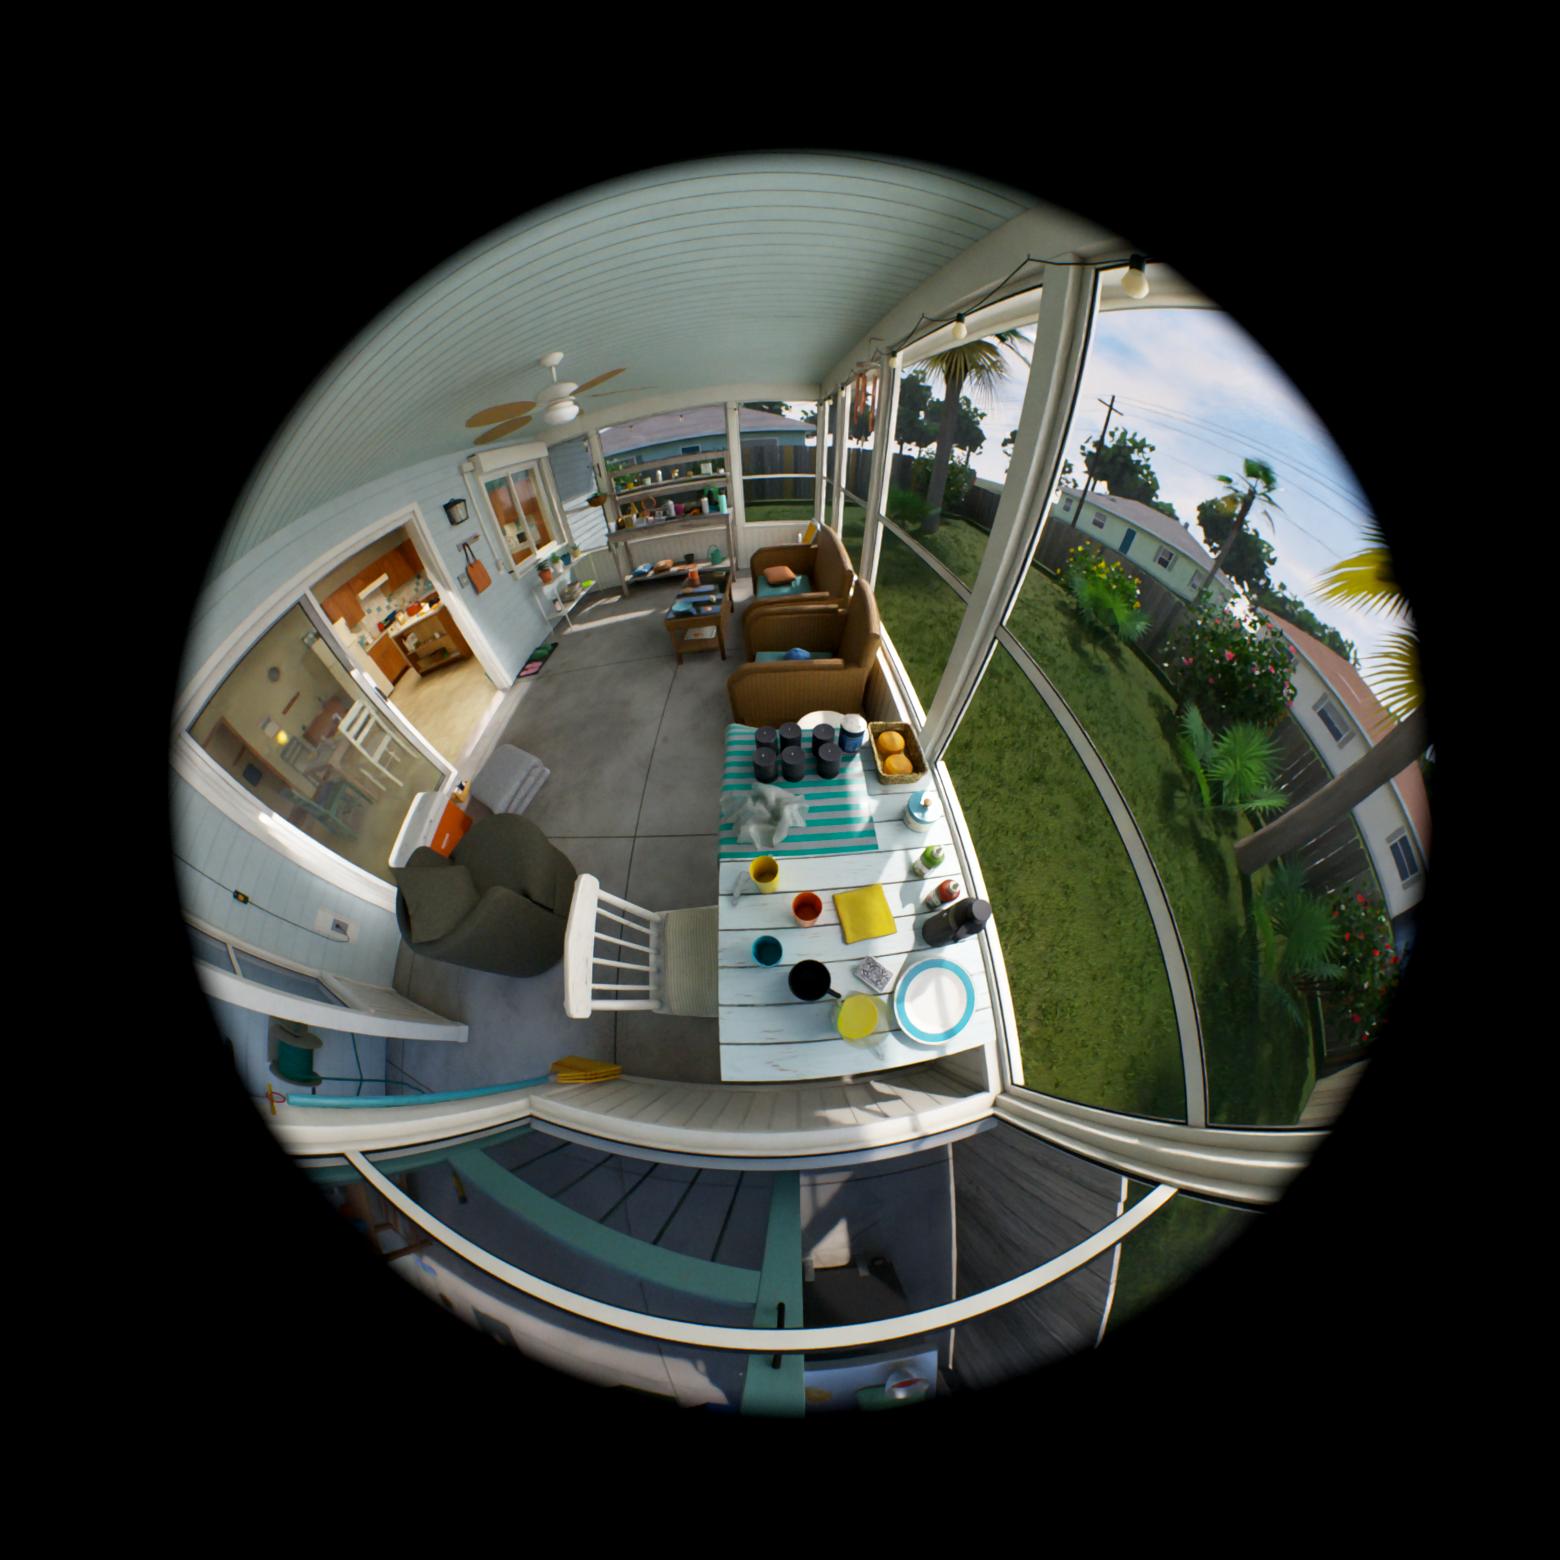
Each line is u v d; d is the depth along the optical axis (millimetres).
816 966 735
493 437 756
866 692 2134
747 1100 912
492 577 2104
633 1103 761
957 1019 658
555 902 1261
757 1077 609
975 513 7855
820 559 2672
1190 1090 155
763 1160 528
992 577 674
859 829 997
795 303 521
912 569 4228
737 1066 623
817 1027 685
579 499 3195
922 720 1437
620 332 533
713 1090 1003
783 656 2076
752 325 722
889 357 761
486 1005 1109
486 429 992
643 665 2689
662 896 1577
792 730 1089
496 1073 905
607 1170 743
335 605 1537
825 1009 711
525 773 1766
